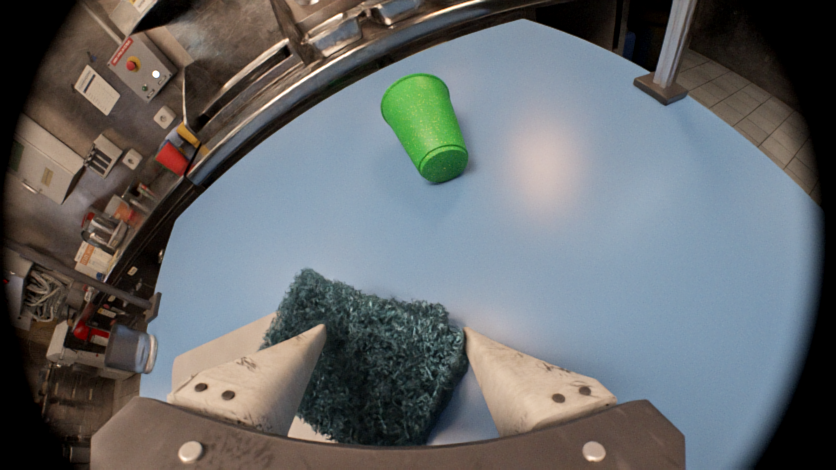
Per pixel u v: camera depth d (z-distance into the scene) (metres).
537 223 0.201
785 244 0.088
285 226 0.314
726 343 0.093
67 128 0.509
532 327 0.164
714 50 1.007
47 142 0.448
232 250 0.341
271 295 0.265
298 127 0.464
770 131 0.662
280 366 0.080
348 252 0.254
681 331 0.115
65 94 0.422
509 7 0.457
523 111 0.271
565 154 0.222
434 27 0.473
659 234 0.153
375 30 0.507
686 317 0.117
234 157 0.576
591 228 0.180
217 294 0.307
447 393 0.150
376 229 0.256
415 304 0.153
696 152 0.163
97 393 1.490
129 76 0.533
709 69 1.054
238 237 0.351
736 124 0.803
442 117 0.222
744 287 0.100
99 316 0.905
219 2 0.512
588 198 0.193
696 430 0.079
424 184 0.263
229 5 0.537
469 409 0.151
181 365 0.263
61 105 0.435
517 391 0.072
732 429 0.066
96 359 1.190
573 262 0.174
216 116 0.557
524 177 0.226
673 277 0.134
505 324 0.173
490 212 0.221
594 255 0.170
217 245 0.370
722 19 0.773
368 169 0.307
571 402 0.059
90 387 1.438
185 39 0.547
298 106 0.549
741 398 0.071
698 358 0.101
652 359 0.118
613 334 0.138
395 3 0.441
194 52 0.600
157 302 0.375
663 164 0.175
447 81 0.358
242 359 0.079
